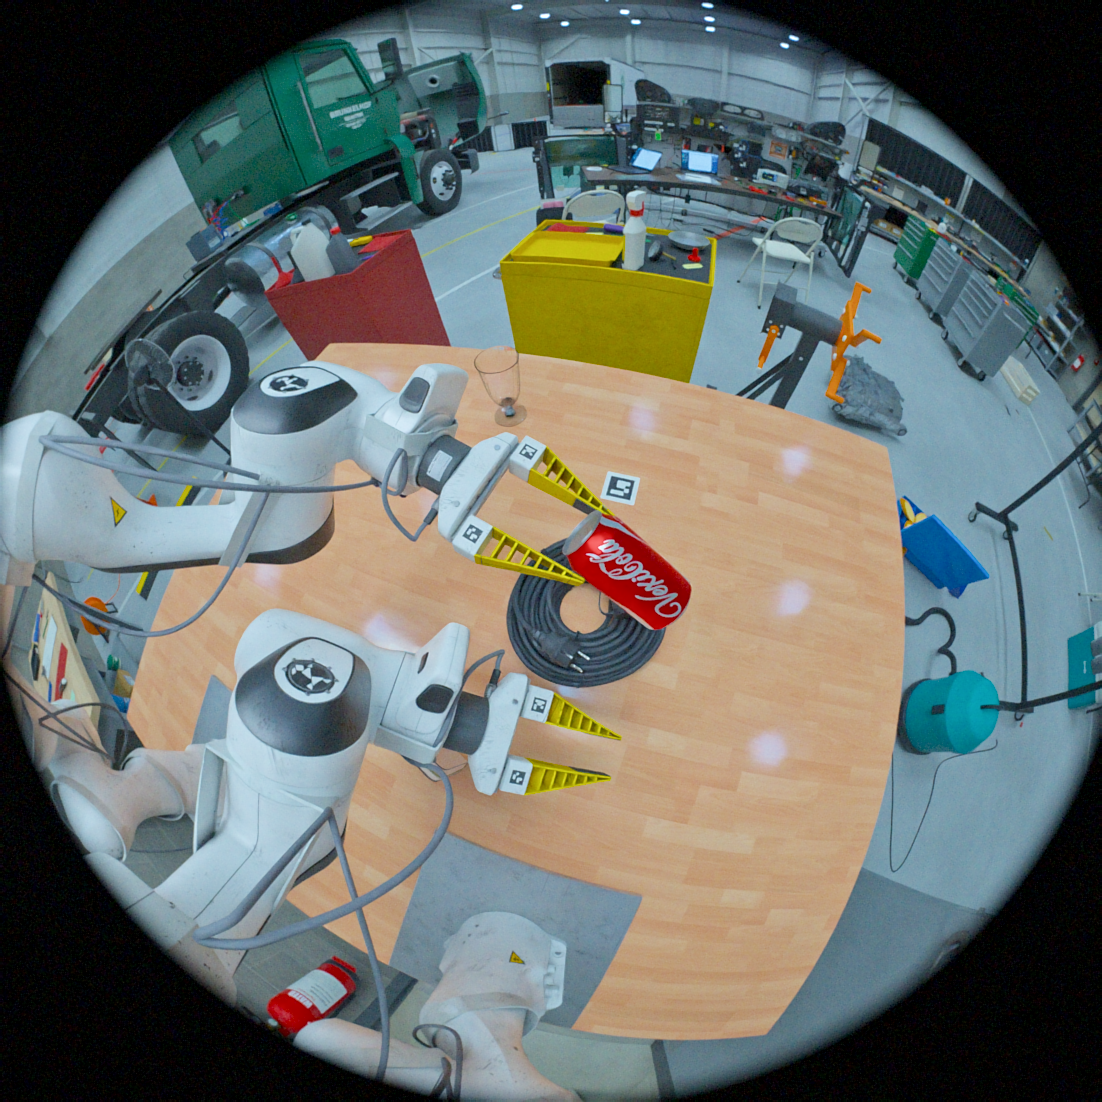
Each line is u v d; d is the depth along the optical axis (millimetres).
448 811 186
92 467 130
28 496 69
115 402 1537
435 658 261
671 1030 247
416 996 755
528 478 352
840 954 380
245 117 991
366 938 124
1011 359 1952
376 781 478
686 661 535
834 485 646
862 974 268
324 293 1229
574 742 497
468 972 239
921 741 964
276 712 156
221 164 1417
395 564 633
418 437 291
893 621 522
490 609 589
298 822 156
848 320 917
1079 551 1243
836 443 690
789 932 320
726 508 639
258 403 211
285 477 243
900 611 528
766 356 1162
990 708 697
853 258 2184
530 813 455
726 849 408
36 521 80
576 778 340
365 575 628
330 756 165
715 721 493
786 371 1225
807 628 537
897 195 2957
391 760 493
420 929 359
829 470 662
